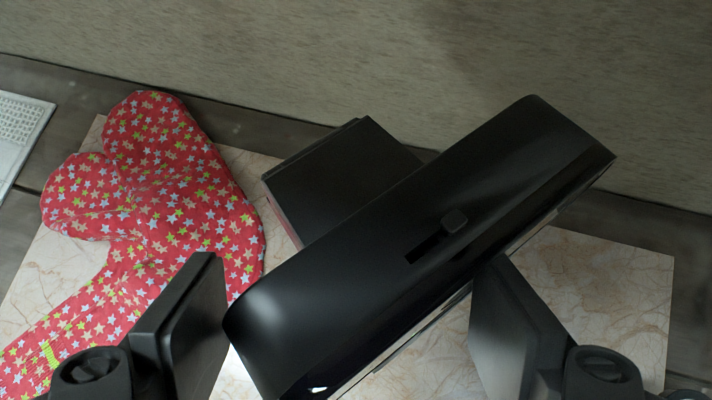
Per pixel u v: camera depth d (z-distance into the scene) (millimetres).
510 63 264
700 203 355
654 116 271
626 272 355
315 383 97
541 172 123
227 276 369
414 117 359
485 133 130
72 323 358
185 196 378
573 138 129
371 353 100
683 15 198
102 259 390
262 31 306
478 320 116
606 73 248
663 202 372
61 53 439
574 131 131
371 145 174
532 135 129
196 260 110
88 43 400
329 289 107
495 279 105
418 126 372
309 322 103
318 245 113
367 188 164
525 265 363
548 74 263
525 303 92
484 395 334
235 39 325
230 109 431
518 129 130
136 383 79
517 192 120
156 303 90
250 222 384
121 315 358
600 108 279
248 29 309
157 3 309
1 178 421
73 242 397
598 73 250
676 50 218
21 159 426
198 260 110
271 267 377
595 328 343
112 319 357
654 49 221
